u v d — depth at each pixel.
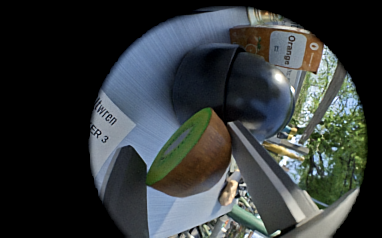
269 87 0.087
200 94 0.092
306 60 0.122
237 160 0.074
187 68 0.096
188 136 0.060
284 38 0.117
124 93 0.078
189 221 0.254
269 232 0.052
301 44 0.112
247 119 0.093
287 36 0.114
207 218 0.355
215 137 0.054
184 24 0.091
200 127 0.057
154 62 0.088
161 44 0.085
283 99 0.092
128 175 0.050
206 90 0.089
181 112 0.112
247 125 0.096
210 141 0.052
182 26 0.091
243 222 0.799
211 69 0.087
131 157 0.057
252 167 0.054
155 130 0.113
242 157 0.064
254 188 0.058
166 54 0.093
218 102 0.089
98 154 0.073
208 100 0.091
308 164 12.061
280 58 0.136
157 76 0.095
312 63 0.121
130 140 0.095
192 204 0.237
